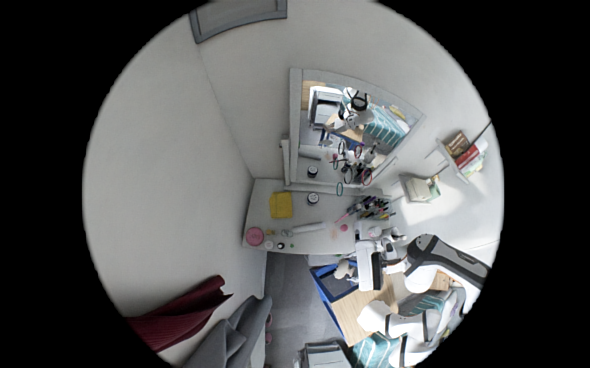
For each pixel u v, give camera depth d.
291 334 0.681
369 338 0.327
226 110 0.285
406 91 0.137
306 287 0.987
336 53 0.120
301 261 1.121
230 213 0.456
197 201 0.258
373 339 0.311
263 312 0.416
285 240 0.527
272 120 0.339
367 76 0.154
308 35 0.085
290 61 0.156
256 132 0.388
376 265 0.223
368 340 0.312
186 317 0.069
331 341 0.587
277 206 0.593
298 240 0.528
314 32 0.075
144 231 0.088
